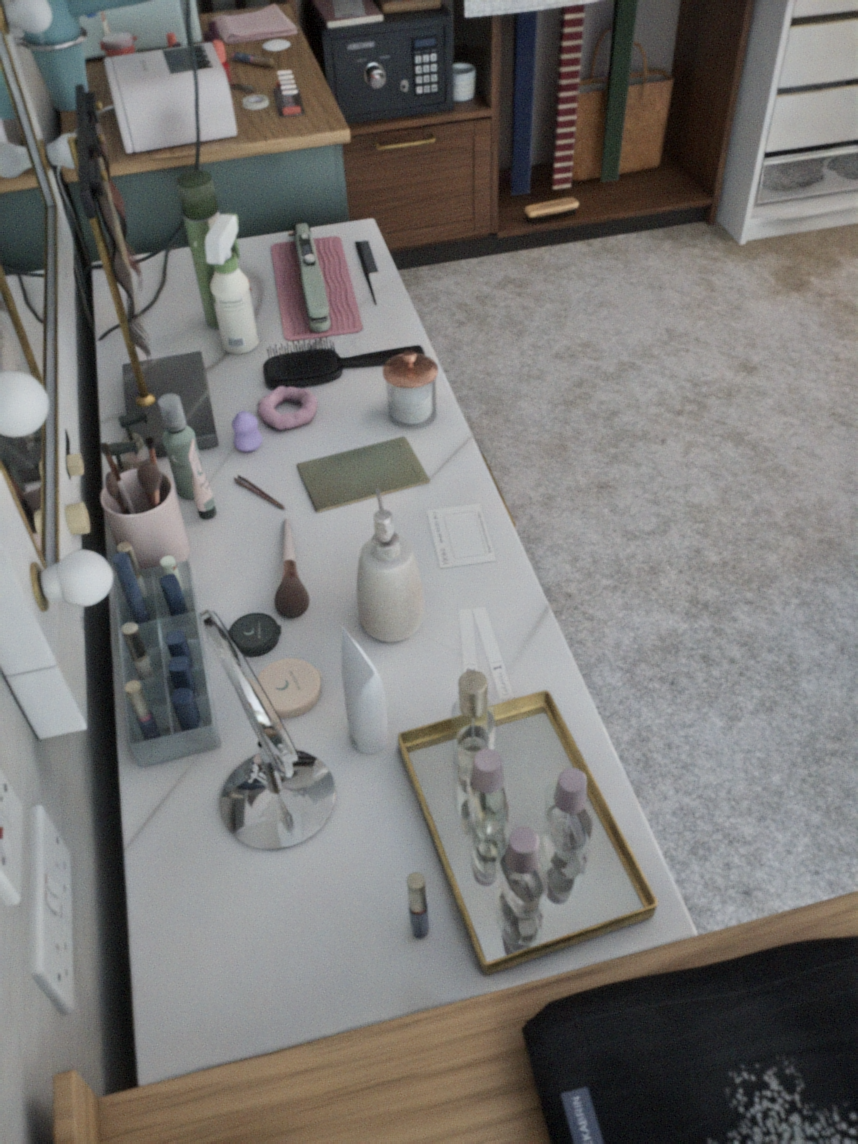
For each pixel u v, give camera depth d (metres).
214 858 1.003
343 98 2.789
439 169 2.972
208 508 1.320
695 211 3.317
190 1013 0.900
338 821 1.027
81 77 1.478
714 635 2.155
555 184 3.234
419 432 1.444
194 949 0.940
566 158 3.181
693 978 0.736
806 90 3.003
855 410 2.656
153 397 1.468
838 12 2.896
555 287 3.103
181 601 1.175
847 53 2.888
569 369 2.814
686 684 2.070
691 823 1.856
